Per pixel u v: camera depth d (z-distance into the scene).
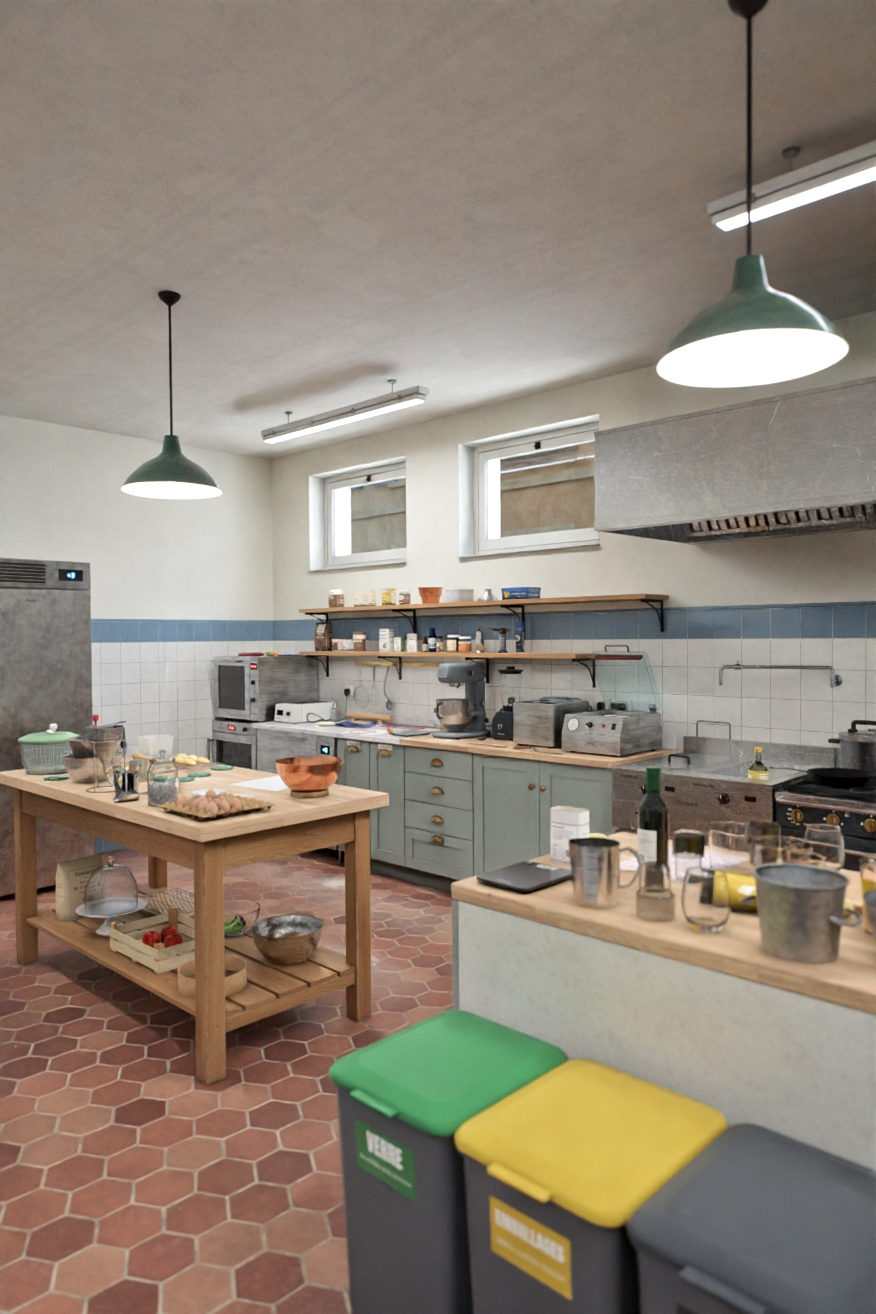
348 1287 2.064
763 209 2.735
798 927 1.655
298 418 5.926
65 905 4.057
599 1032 1.921
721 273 3.603
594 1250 1.396
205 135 2.586
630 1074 1.869
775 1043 1.648
